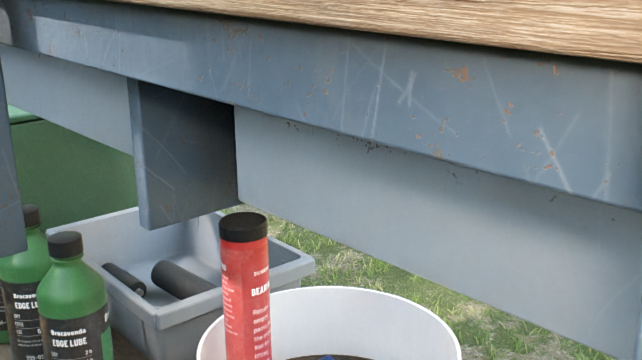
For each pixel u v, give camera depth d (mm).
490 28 188
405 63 232
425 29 204
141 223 499
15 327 905
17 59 763
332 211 434
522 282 342
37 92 742
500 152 212
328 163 427
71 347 810
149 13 343
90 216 1398
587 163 192
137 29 355
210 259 1244
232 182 532
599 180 191
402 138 239
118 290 954
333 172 426
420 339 909
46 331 810
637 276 298
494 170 215
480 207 351
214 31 306
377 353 964
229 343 836
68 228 1156
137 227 1234
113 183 1416
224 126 516
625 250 300
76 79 665
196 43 319
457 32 196
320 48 260
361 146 404
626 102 181
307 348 976
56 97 708
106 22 377
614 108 183
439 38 202
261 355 837
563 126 195
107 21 376
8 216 486
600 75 184
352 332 968
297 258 1054
